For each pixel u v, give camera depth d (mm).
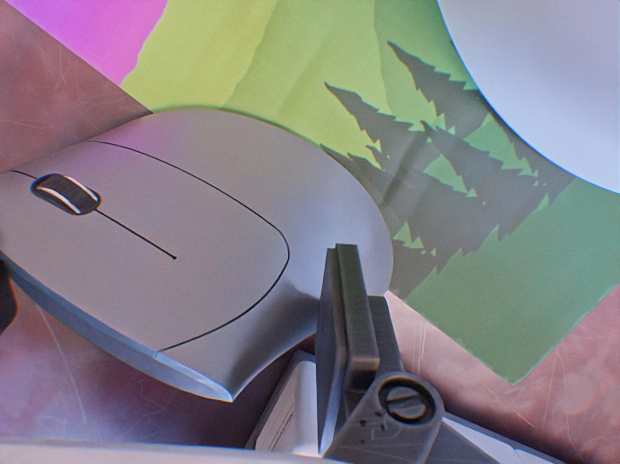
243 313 104
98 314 93
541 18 86
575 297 168
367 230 141
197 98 145
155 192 117
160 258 105
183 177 122
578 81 88
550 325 171
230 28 140
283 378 165
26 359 167
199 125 135
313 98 147
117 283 99
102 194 115
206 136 133
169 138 130
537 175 156
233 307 103
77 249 103
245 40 141
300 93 146
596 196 158
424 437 66
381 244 145
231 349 97
